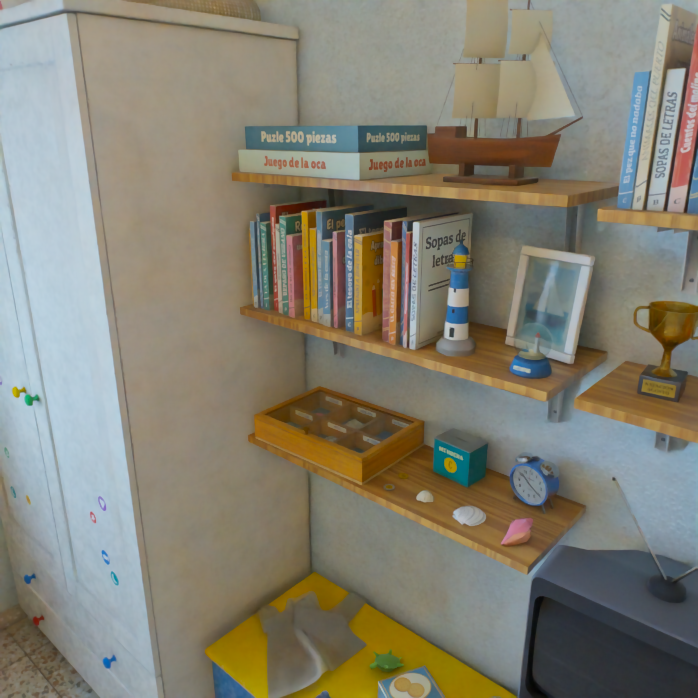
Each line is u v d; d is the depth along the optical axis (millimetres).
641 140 909
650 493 1253
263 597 1922
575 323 1149
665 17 844
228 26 1392
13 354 1793
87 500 1679
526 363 1108
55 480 1802
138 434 1461
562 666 1024
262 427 1619
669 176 897
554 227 1250
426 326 1261
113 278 1331
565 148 1197
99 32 1201
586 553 1052
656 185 908
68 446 1674
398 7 1359
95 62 1207
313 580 1992
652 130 889
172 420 1524
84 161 1241
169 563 1614
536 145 1080
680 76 855
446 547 1659
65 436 1670
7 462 2067
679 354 1152
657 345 1174
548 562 1033
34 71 1301
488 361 1188
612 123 1131
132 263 1356
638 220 915
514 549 1213
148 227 1366
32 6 1205
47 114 1297
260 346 1688
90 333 1425
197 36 1355
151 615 1610
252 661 1691
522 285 1233
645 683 934
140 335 1408
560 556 1045
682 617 915
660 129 886
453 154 1172
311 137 1278
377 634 1779
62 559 1934
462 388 1497
